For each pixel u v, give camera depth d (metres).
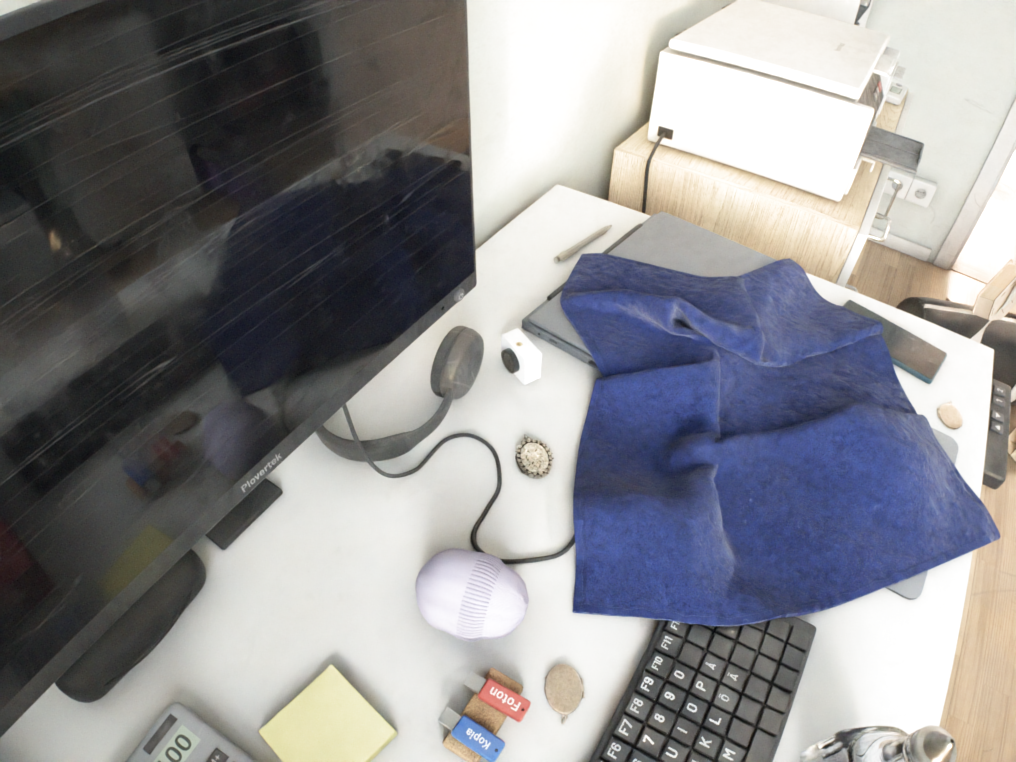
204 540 0.549
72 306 0.259
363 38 0.340
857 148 0.897
